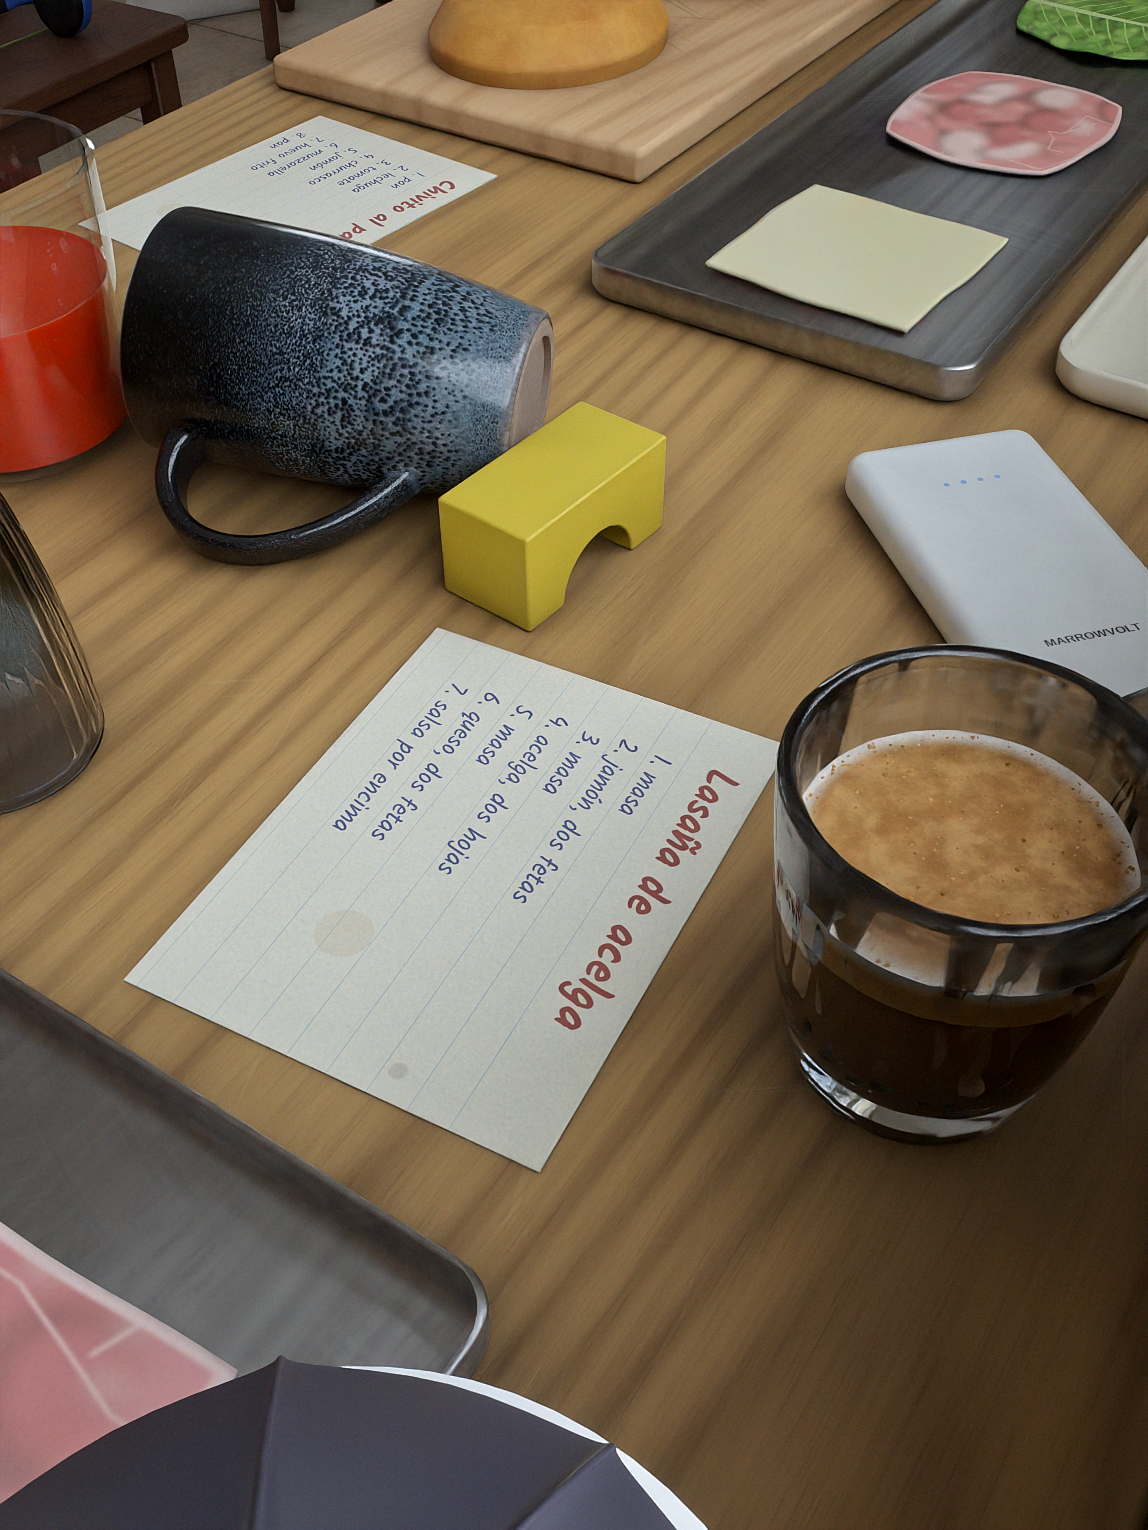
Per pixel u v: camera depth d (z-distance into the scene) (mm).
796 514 499
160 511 502
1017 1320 303
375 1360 295
